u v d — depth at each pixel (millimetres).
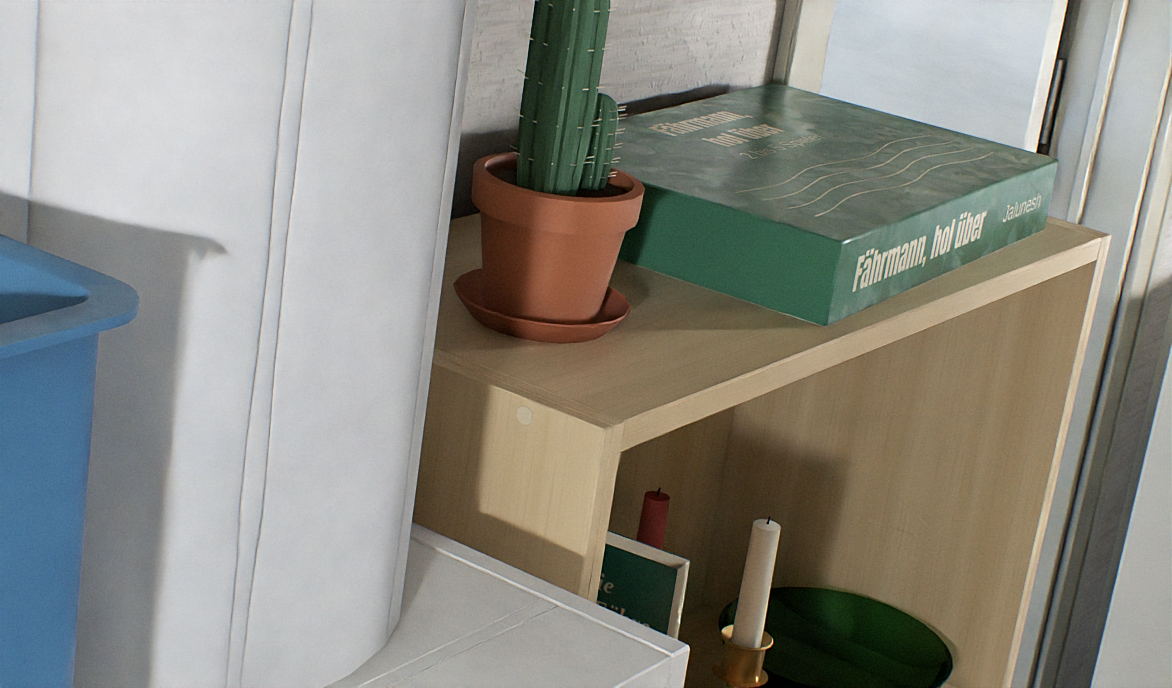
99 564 893
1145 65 2562
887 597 1834
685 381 1244
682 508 1863
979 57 2619
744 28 1752
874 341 1395
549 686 995
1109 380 2673
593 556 1188
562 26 1230
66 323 710
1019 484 1746
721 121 1607
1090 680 3013
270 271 869
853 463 1829
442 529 1235
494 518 1212
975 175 1562
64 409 732
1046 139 2643
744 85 1778
